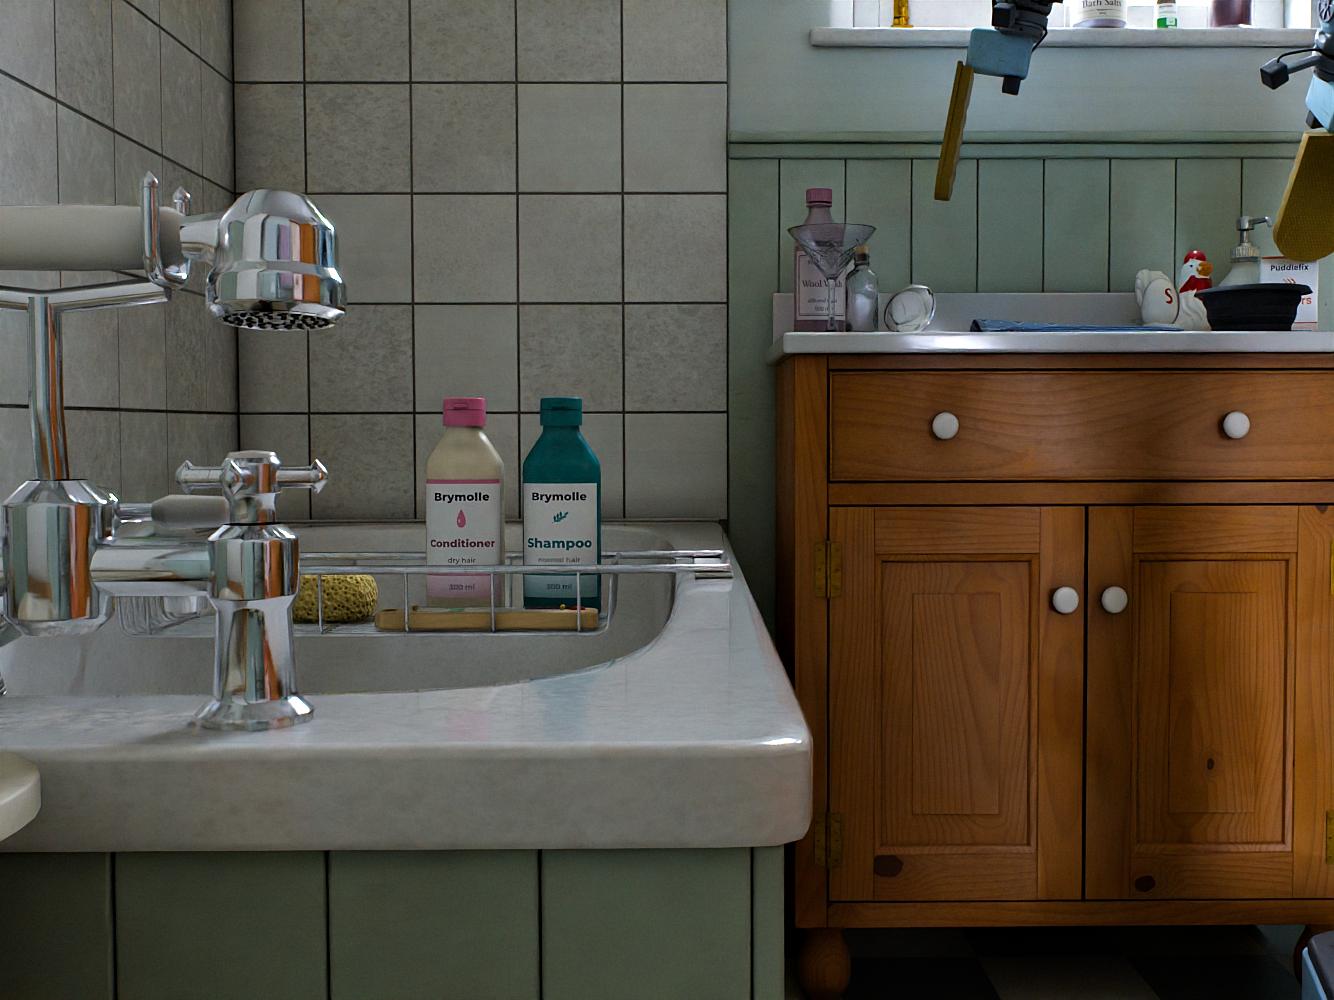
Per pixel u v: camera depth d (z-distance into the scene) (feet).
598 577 4.590
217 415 6.579
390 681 6.630
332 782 2.006
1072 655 5.778
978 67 6.237
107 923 2.053
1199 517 5.760
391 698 2.384
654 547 6.239
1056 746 5.793
